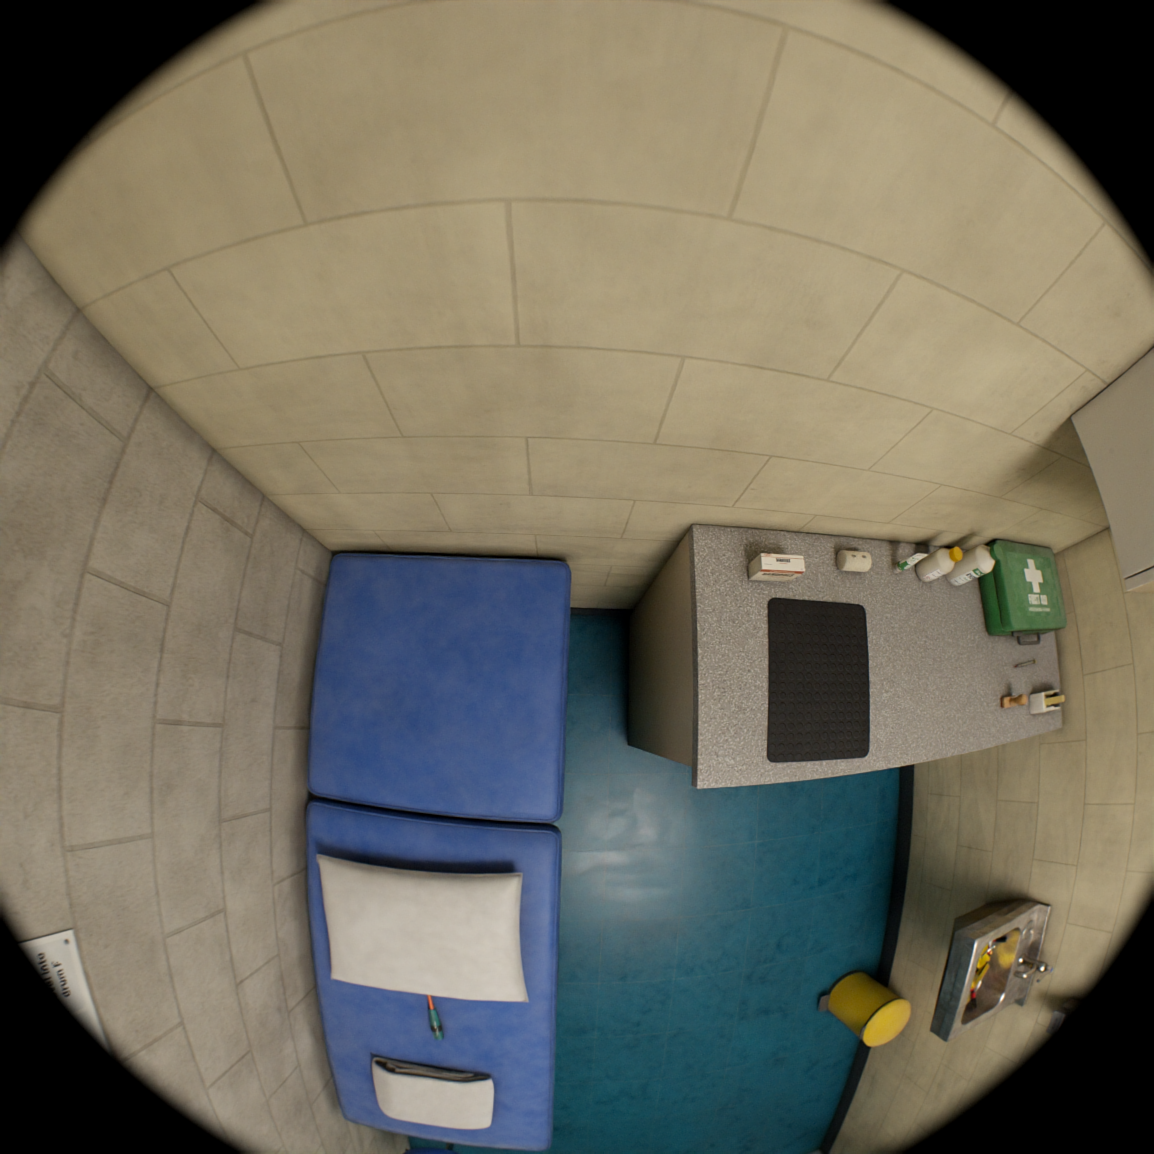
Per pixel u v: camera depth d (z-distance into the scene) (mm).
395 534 1106
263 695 897
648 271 401
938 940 1121
